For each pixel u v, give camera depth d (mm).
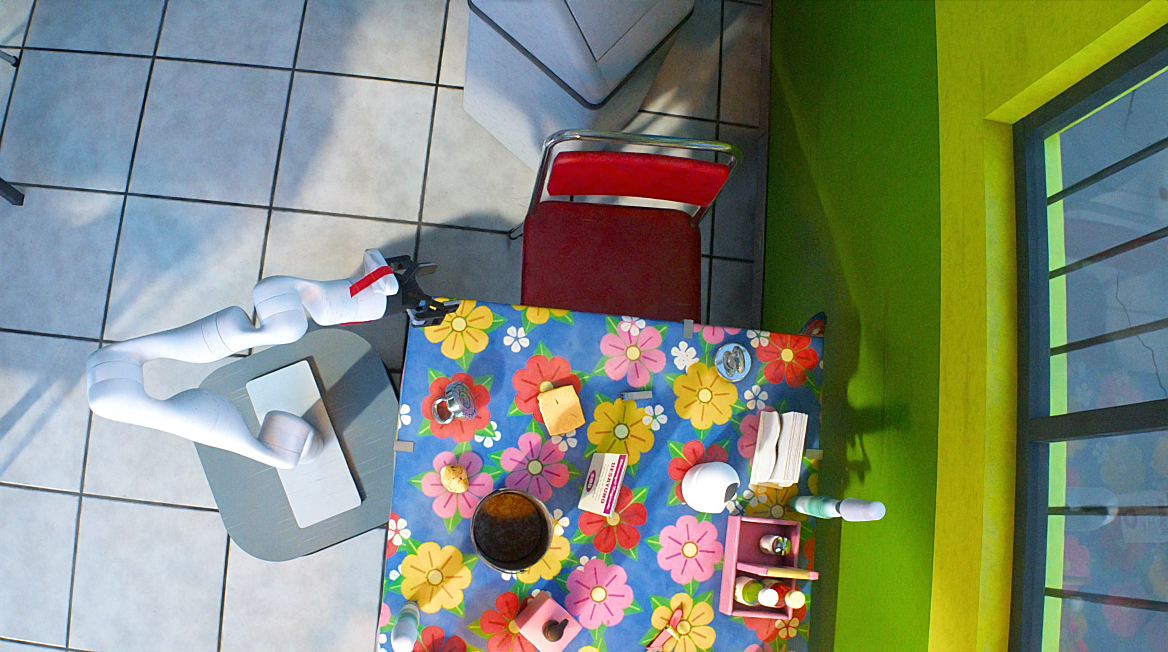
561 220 2147
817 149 2277
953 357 1546
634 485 1781
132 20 2528
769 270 2559
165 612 2299
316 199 2529
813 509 1674
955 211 1583
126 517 2321
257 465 2111
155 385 2386
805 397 1859
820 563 2001
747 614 1711
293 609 2351
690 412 1819
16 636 2224
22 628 2231
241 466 2106
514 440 1761
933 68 1699
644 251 2164
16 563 2255
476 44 2184
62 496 2303
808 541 1813
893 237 1817
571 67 1941
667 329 1839
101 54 2500
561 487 1760
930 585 1529
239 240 2480
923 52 1744
